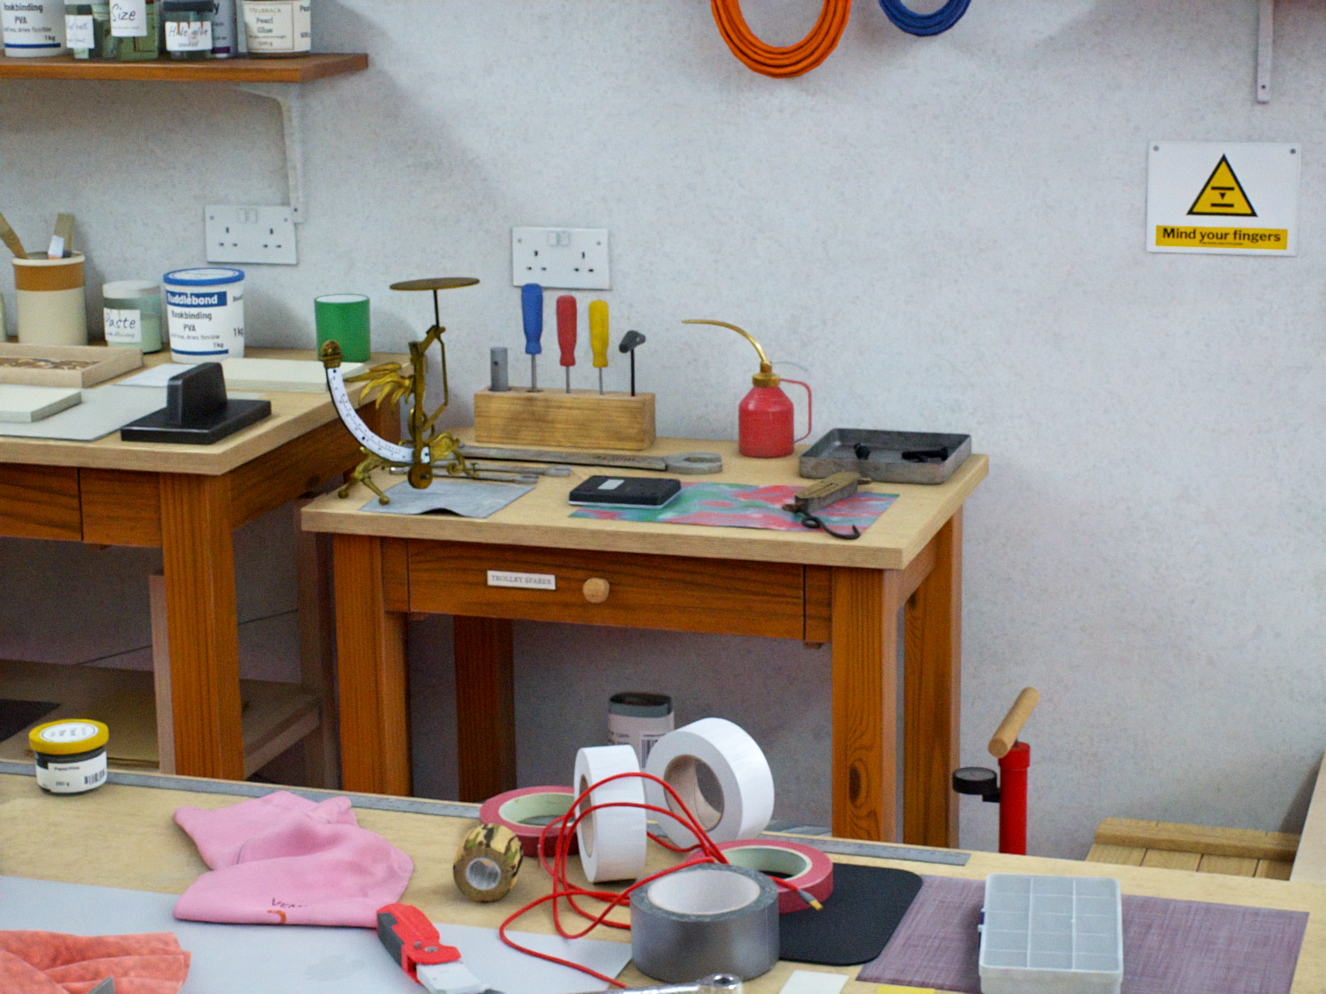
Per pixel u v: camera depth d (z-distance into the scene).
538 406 4.033
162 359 4.195
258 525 4.361
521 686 4.287
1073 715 4.034
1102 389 3.916
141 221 4.305
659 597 3.603
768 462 3.920
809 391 3.936
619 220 4.074
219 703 3.683
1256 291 3.823
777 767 4.190
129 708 4.152
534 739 4.301
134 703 4.175
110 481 3.660
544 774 4.309
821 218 3.983
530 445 4.049
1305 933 2.112
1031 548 3.998
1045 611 4.012
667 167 4.034
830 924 2.134
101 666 4.503
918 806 3.999
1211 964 2.056
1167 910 2.159
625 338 3.979
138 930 2.147
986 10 3.848
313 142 4.190
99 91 4.278
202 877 2.188
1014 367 3.947
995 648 4.047
